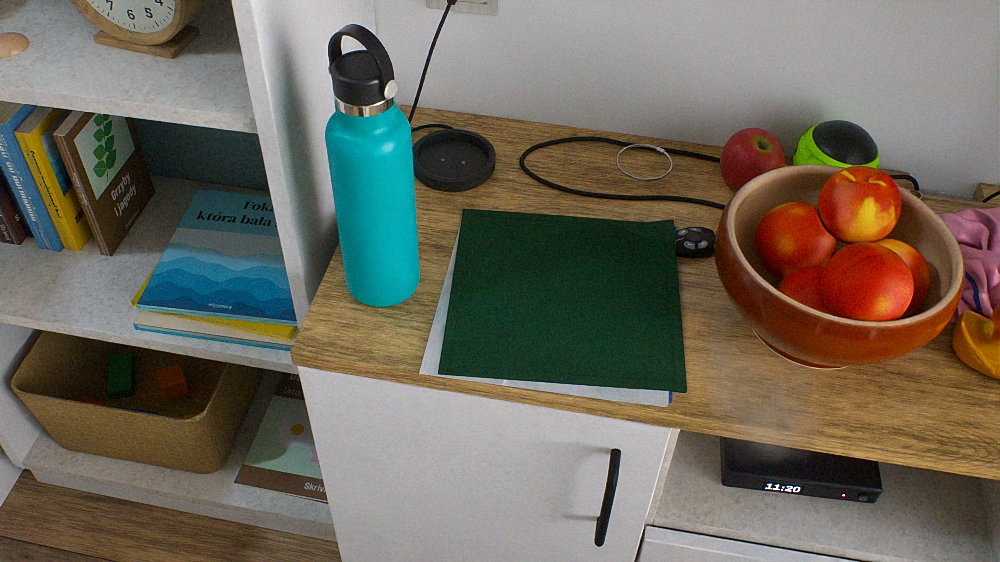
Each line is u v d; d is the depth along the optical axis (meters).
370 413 0.893
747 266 0.776
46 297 1.111
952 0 0.892
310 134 0.878
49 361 1.347
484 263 0.922
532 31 1.011
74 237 1.151
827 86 0.989
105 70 0.841
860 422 0.798
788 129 1.037
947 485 1.003
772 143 0.977
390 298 0.868
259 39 0.725
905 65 0.953
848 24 0.933
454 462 0.927
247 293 1.081
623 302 0.888
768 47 0.969
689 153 1.051
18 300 1.107
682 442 1.039
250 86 0.759
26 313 1.093
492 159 1.016
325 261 0.986
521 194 1.002
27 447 1.370
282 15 0.764
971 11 0.896
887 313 0.732
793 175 0.874
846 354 0.751
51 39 0.877
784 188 0.891
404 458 0.940
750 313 0.782
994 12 0.892
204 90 0.820
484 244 0.941
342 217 0.807
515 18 1.003
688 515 0.974
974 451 0.778
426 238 0.951
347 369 0.844
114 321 1.087
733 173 0.980
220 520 1.401
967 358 0.828
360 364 0.835
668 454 0.885
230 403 1.332
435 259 0.929
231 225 1.162
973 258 0.889
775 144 0.976
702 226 0.971
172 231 1.197
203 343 1.066
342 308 0.881
